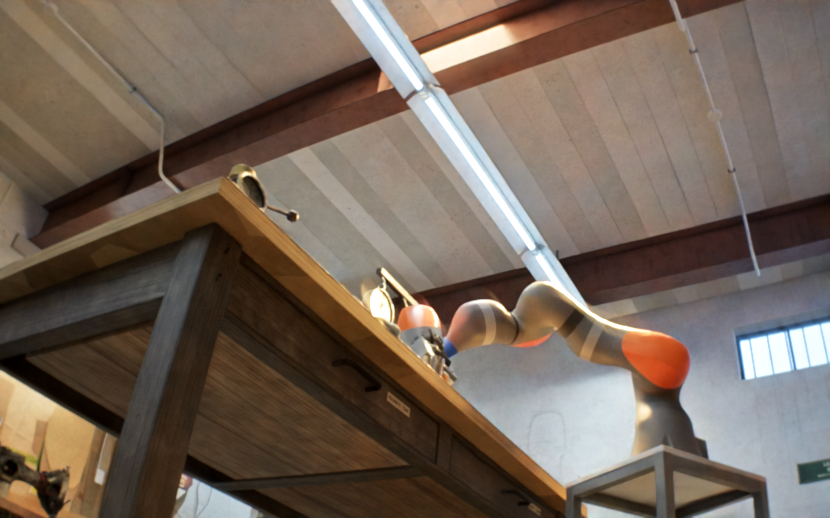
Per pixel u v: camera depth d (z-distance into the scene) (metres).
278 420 1.443
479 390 5.459
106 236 1.166
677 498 2.028
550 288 2.234
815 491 3.834
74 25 3.454
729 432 4.322
